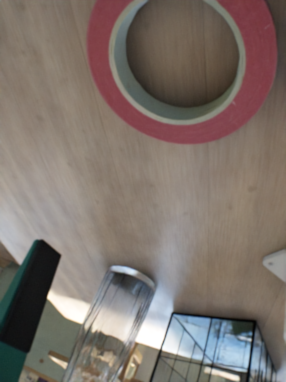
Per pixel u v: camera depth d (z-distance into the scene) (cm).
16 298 6.9
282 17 13.6
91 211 32.6
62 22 18.0
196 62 17.0
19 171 32.3
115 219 32.0
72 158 27.4
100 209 31.6
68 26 18.1
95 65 17.3
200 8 14.7
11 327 6.4
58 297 62.3
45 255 8.3
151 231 31.1
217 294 36.0
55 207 34.8
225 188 23.3
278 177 20.6
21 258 53.0
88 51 16.8
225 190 23.4
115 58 16.9
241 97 15.6
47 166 29.7
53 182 31.3
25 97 23.9
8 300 6.9
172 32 16.2
